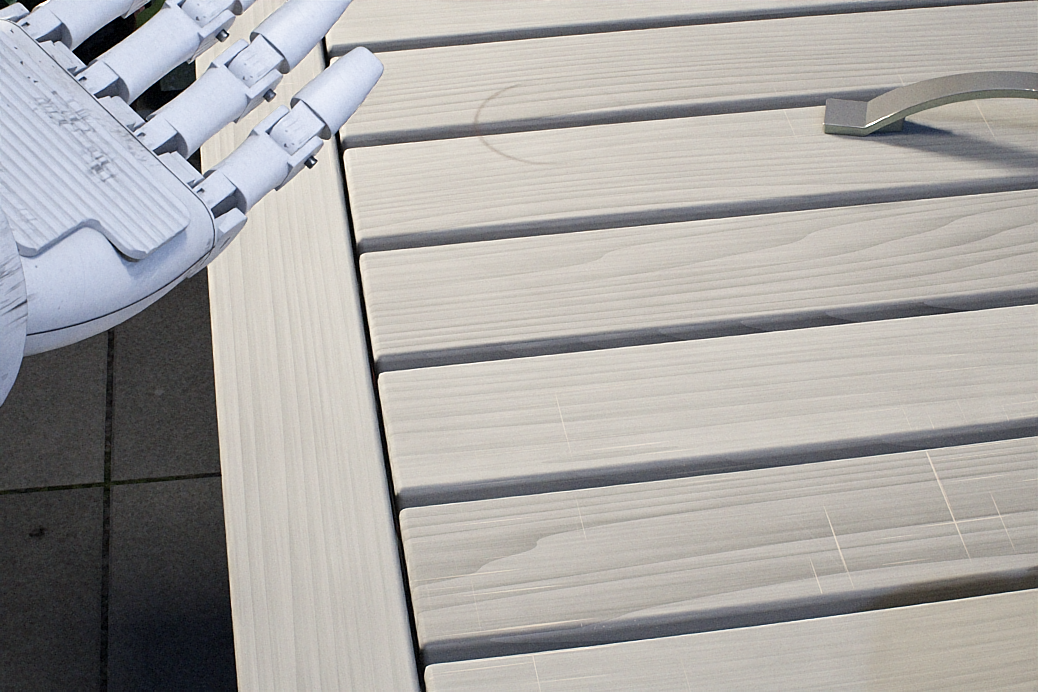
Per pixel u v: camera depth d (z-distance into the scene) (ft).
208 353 6.724
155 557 6.049
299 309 2.890
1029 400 2.729
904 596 2.493
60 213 1.596
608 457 2.663
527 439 2.690
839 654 2.409
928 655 2.404
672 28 3.414
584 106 3.248
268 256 2.980
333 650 2.426
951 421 2.702
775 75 3.308
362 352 2.822
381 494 2.618
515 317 2.871
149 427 6.465
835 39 3.386
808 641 2.425
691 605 2.471
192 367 6.674
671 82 3.295
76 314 1.600
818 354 2.805
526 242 2.995
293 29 1.913
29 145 1.627
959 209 3.041
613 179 3.105
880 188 3.083
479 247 2.988
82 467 6.334
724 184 3.092
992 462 2.643
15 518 6.173
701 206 3.056
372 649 2.427
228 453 2.677
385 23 3.438
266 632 2.448
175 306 6.904
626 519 2.580
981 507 2.583
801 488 2.615
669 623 2.463
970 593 2.507
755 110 3.267
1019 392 2.741
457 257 2.971
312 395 2.758
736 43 3.379
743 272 2.937
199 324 6.833
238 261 2.972
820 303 2.884
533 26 3.425
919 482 2.619
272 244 3.000
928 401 2.731
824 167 3.122
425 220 3.037
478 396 2.752
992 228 3.006
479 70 3.328
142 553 6.061
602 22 3.434
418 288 2.921
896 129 3.186
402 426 2.711
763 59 3.343
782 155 3.145
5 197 1.568
